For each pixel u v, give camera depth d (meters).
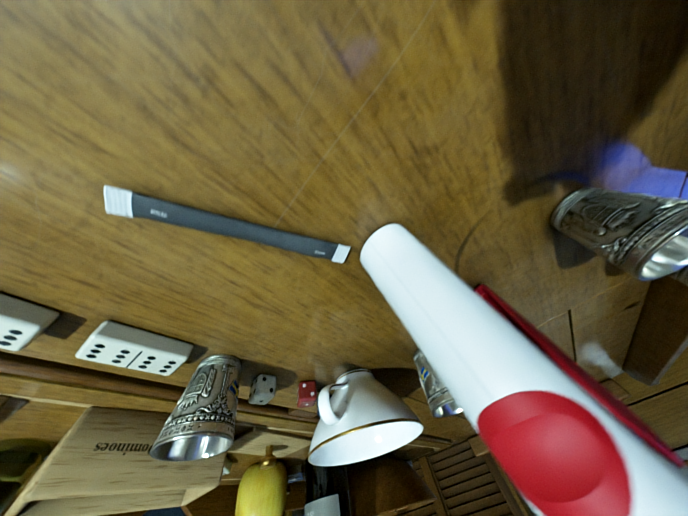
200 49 0.067
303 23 0.068
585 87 0.096
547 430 0.055
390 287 0.101
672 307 0.225
